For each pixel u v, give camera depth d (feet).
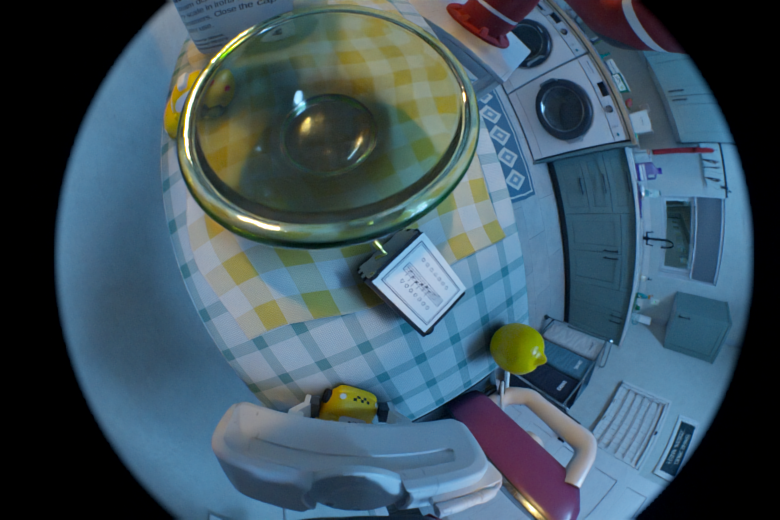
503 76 0.962
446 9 0.734
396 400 0.650
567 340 4.397
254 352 0.461
